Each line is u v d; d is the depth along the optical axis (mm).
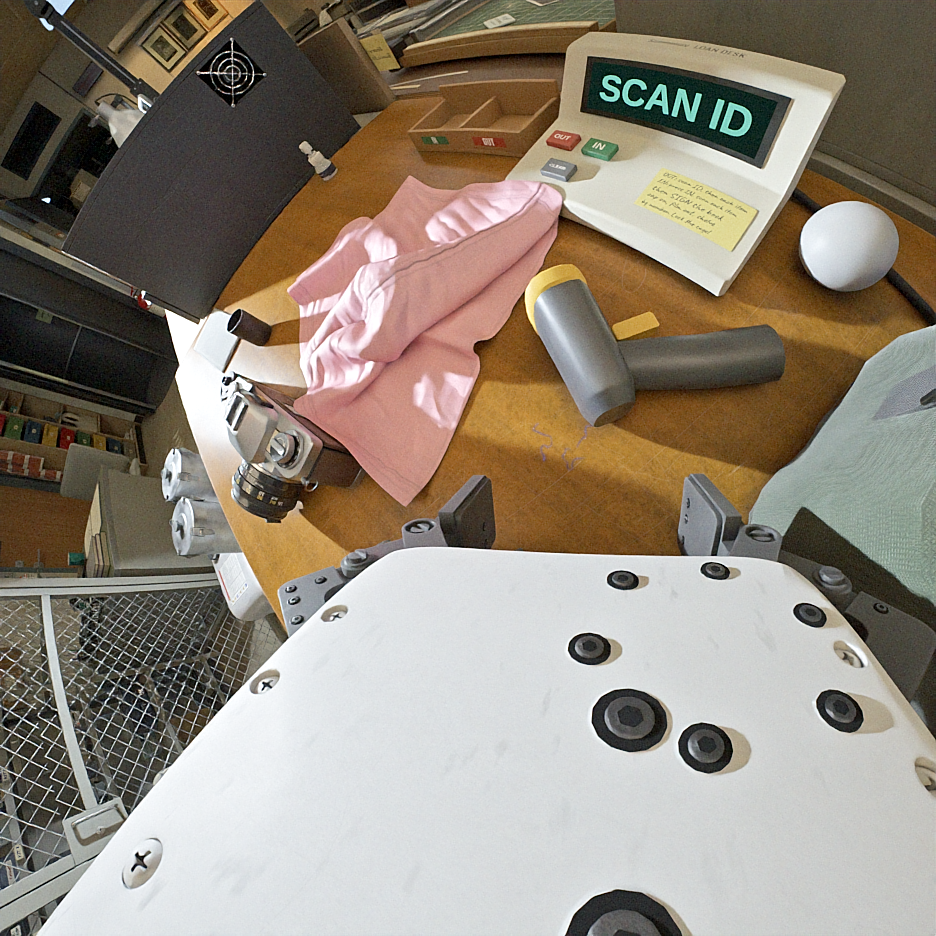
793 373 153
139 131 234
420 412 259
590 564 60
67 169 2239
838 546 69
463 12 374
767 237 165
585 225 223
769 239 164
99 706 1035
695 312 187
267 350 371
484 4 357
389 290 234
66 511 1789
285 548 301
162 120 244
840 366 137
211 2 1253
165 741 1069
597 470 202
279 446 206
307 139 410
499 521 223
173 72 1578
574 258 230
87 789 360
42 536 1474
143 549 1123
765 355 139
